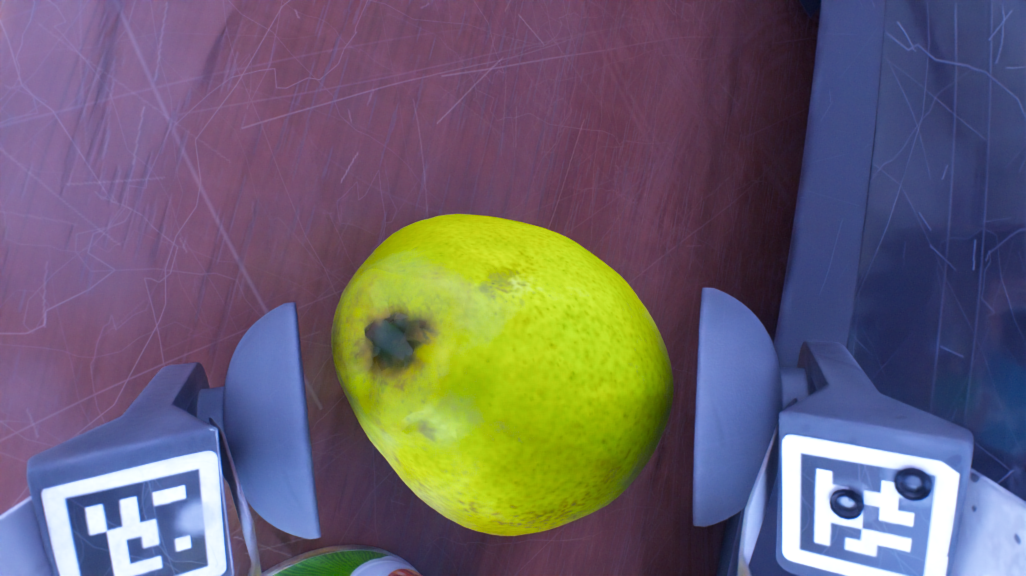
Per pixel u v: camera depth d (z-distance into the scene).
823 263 0.164
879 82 0.162
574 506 0.101
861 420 0.060
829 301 0.161
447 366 0.088
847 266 0.159
